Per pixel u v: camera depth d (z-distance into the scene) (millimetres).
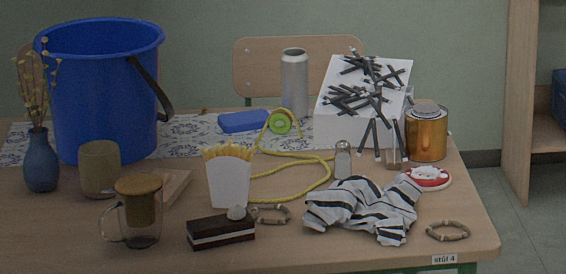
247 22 3869
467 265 2281
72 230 2225
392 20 3992
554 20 4142
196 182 2447
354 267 2175
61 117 2460
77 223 2252
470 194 2457
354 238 2250
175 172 2442
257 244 2208
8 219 2253
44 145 2348
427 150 2589
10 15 3673
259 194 2409
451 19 4044
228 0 3830
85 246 2169
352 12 3948
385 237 2227
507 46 4106
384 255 2192
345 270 2172
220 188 2324
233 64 3079
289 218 2298
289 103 2770
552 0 4116
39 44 2437
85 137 2458
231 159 2300
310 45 3123
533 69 3805
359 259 2174
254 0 3851
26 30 3700
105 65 2407
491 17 4079
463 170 2569
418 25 4021
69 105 2436
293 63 2738
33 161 2338
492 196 4031
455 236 2258
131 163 2519
